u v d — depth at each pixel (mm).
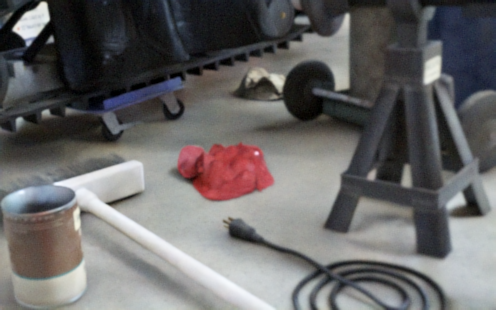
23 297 857
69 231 839
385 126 932
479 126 1091
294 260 908
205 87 1965
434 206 879
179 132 1546
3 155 1509
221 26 1370
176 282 882
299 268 886
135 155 1415
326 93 1459
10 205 887
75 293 861
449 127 941
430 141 890
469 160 967
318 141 1384
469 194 1009
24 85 1410
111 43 1307
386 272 845
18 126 1744
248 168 1188
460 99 1193
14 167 1418
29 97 1414
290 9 1916
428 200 883
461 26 1158
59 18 1346
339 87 1806
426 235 886
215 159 1219
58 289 844
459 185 928
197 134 1517
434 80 924
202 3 1358
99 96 1497
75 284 859
